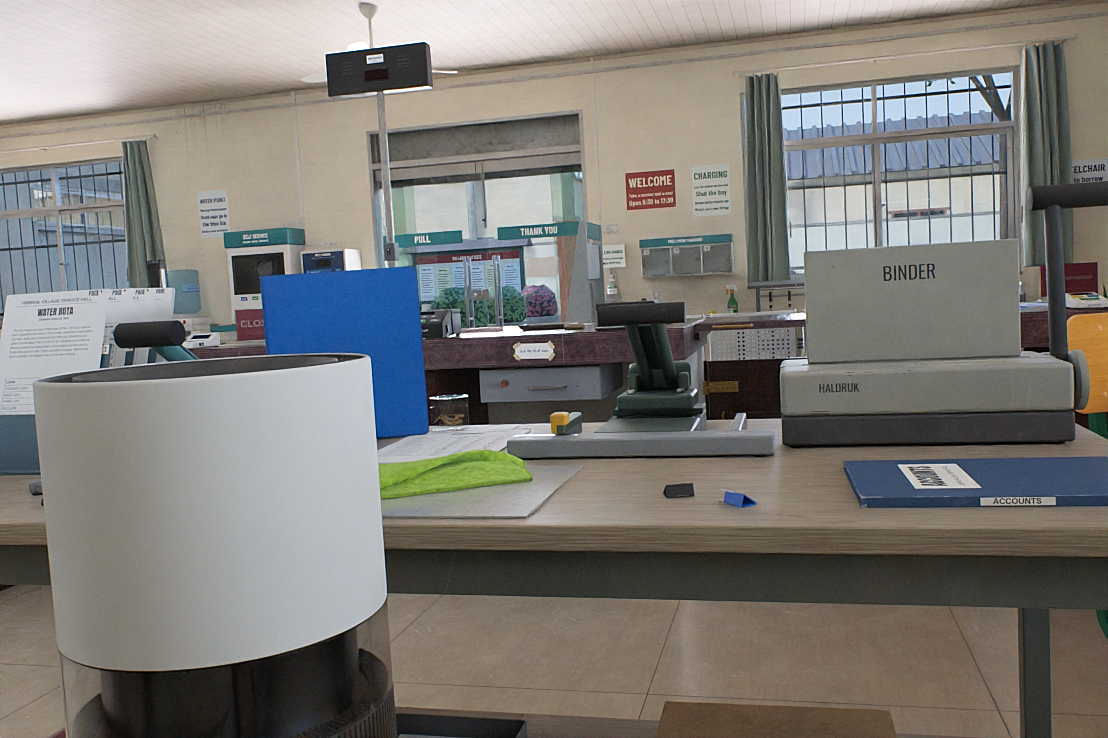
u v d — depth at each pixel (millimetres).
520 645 2757
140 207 8728
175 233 8813
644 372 1587
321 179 8425
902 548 924
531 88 7913
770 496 1081
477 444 1555
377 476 749
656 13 6656
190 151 8704
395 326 1679
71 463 635
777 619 2850
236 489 632
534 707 2341
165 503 622
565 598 3154
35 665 2815
